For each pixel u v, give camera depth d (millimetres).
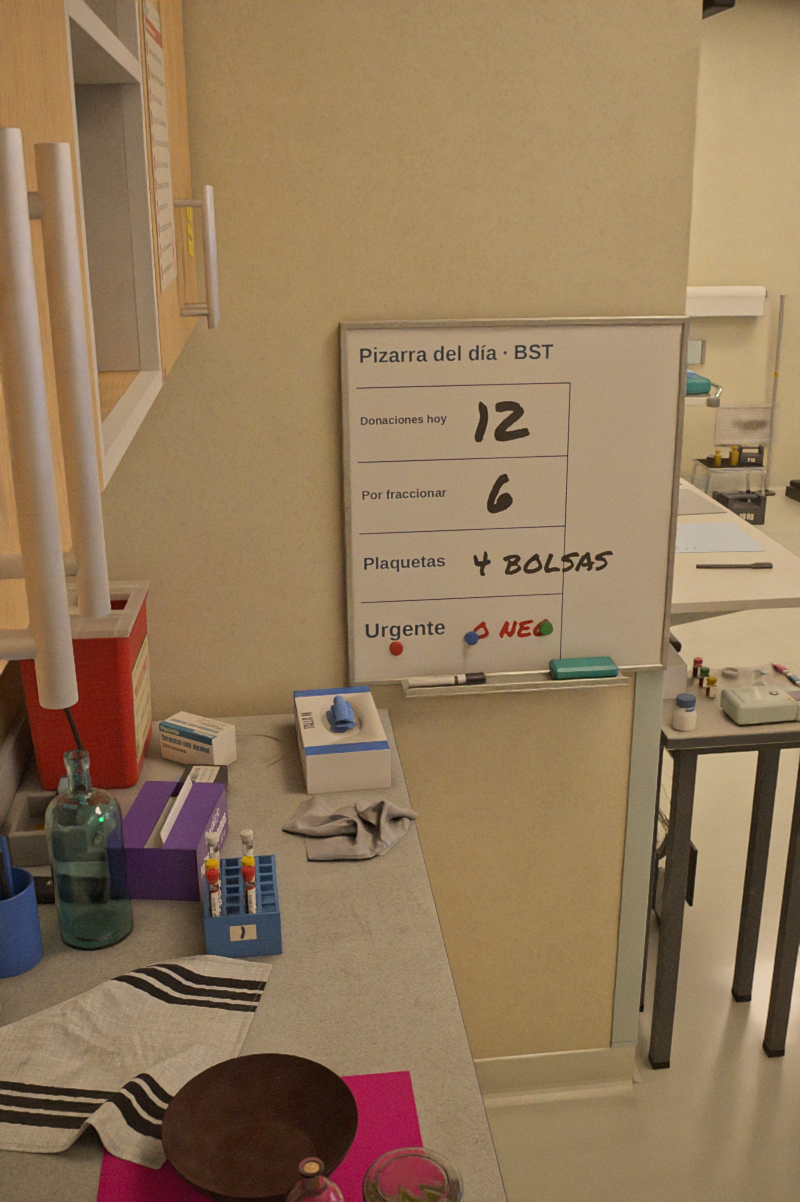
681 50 1745
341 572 1955
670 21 1729
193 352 1812
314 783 1717
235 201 1746
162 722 1820
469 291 1828
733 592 2114
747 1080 2384
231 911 1431
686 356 1882
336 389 1855
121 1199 1012
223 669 1987
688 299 6679
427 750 2080
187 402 1836
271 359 1829
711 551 2355
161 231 1180
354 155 1744
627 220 1819
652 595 2016
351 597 1952
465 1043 1206
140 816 1513
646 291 1859
